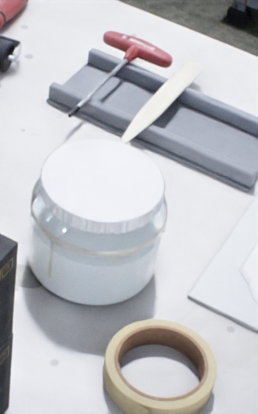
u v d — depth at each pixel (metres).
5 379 0.751
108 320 0.876
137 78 1.139
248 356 0.865
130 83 1.143
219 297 0.907
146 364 0.844
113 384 0.797
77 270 0.851
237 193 1.028
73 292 0.871
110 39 1.157
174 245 0.958
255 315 0.896
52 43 1.193
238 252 0.955
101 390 0.817
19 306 0.874
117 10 1.270
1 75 1.130
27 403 0.797
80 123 1.081
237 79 1.186
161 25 1.256
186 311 0.896
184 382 0.834
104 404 0.806
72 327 0.864
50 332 0.856
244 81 1.185
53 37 1.203
